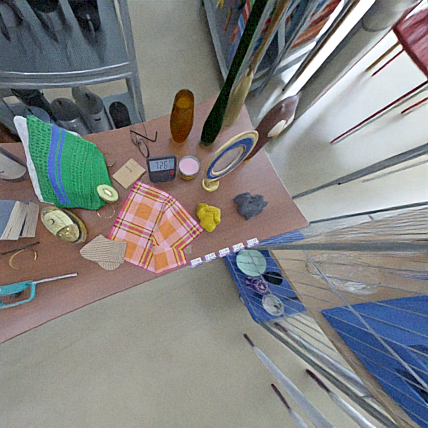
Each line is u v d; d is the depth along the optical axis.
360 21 1.087
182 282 1.098
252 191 0.344
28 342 1.017
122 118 1.143
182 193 0.341
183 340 1.015
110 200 0.300
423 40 1.116
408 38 1.123
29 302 0.286
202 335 1.023
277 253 0.561
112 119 1.173
